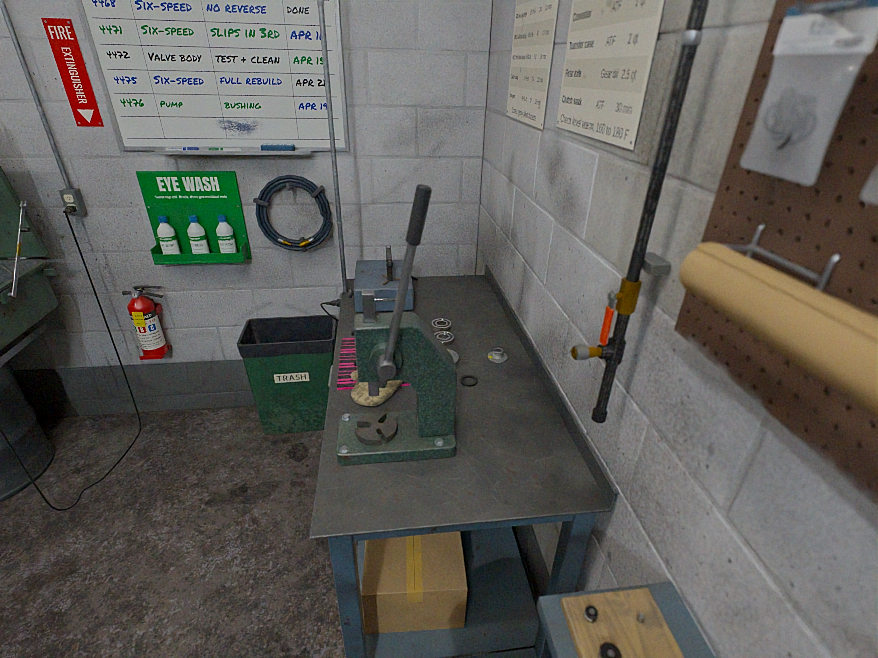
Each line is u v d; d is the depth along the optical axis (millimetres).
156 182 1979
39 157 1894
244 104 1877
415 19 1823
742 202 575
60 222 2022
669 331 785
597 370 1060
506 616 1457
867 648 477
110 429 2425
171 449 2310
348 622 1122
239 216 2090
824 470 516
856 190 438
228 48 1779
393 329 916
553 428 1224
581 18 1053
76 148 1892
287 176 2008
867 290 432
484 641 1392
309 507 2027
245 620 1611
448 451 1111
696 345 672
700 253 497
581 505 1009
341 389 1349
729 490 665
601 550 1084
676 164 747
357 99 1932
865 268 433
